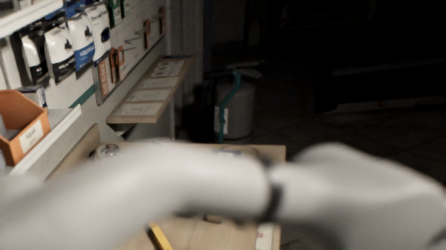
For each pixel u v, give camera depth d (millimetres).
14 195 207
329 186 217
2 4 602
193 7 2617
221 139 1845
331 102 2775
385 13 4200
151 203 191
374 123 2475
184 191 196
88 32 882
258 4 4465
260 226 222
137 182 186
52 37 756
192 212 209
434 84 2545
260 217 216
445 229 240
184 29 2723
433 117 2374
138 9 1479
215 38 4456
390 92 2632
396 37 3567
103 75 1253
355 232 215
